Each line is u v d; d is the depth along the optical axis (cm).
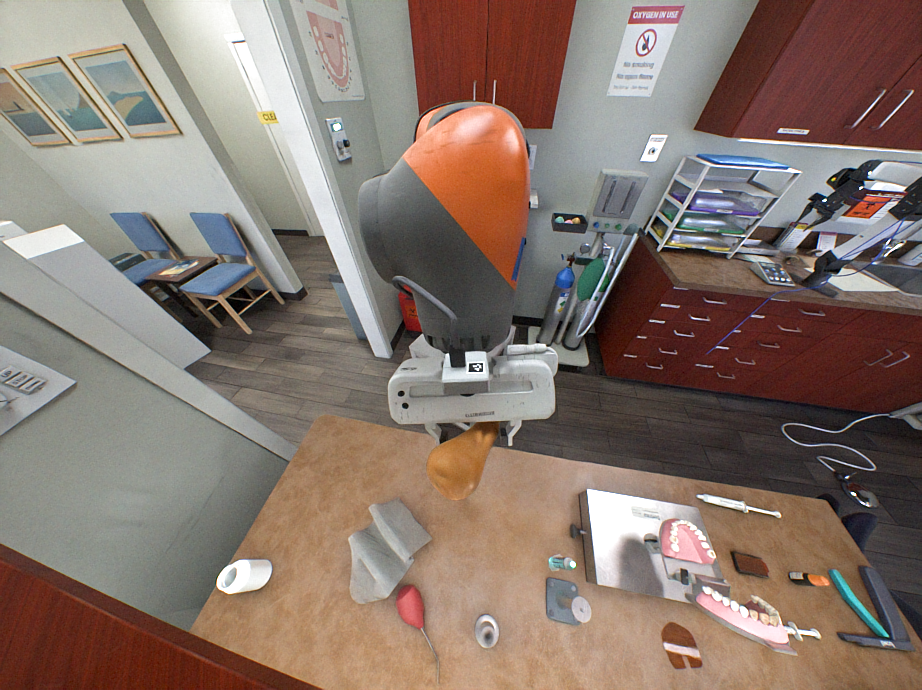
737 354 134.7
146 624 14.7
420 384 27.4
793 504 50.7
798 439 146.1
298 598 42.7
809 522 48.3
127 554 54.9
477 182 16.5
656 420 157.7
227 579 40.3
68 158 176.9
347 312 190.0
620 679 35.7
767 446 143.6
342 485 56.0
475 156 16.1
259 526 50.3
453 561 46.4
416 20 82.8
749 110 81.2
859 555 44.3
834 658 35.8
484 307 21.0
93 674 12.8
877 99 70.8
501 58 86.4
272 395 176.0
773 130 83.4
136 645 13.6
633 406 165.2
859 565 43.3
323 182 103.7
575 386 177.3
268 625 40.3
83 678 12.7
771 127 83.0
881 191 108.3
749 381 148.1
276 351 206.1
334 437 63.9
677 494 53.1
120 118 147.8
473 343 22.8
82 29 117.6
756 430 150.8
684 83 98.5
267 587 43.7
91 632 13.9
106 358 48.6
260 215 197.5
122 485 53.1
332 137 100.8
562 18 76.6
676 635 38.6
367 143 127.2
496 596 42.9
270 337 218.2
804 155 106.0
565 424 157.8
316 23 84.3
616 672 36.2
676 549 35.2
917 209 74.9
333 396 174.9
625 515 46.7
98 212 213.8
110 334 48.1
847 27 64.4
